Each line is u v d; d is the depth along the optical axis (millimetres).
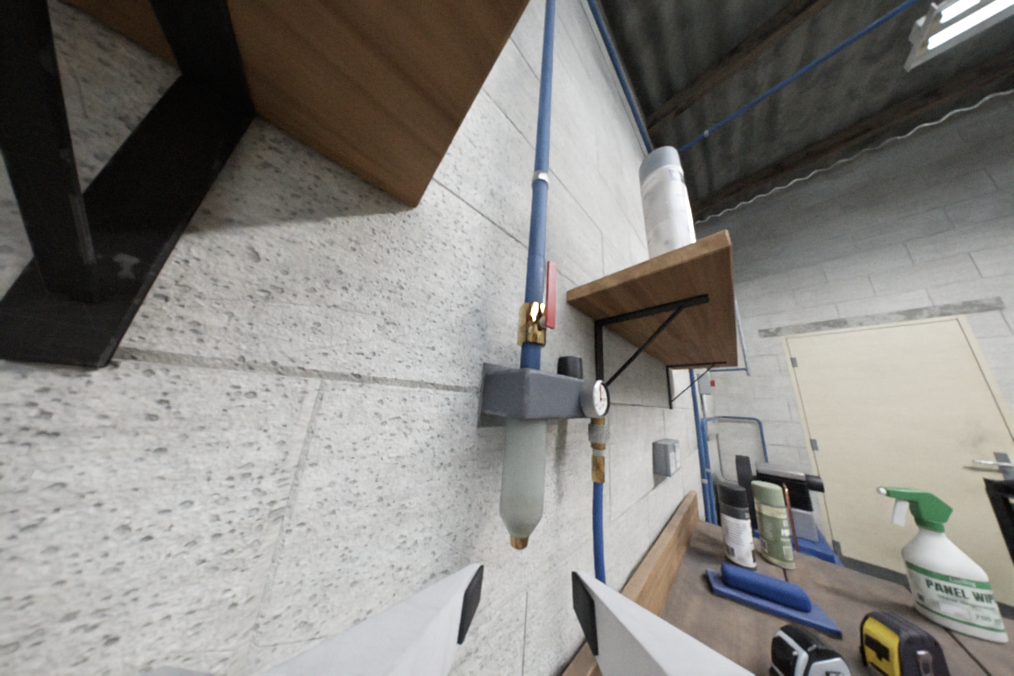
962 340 1378
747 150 1897
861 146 1826
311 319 142
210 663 95
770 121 1671
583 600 72
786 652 282
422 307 197
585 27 780
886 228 1712
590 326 428
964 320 1386
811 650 274
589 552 325
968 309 1382
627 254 690
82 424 84
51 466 78
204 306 111
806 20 1059
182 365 106
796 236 2114
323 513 133
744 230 2446
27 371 77
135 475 90
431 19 94
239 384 116
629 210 798
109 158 95
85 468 83
